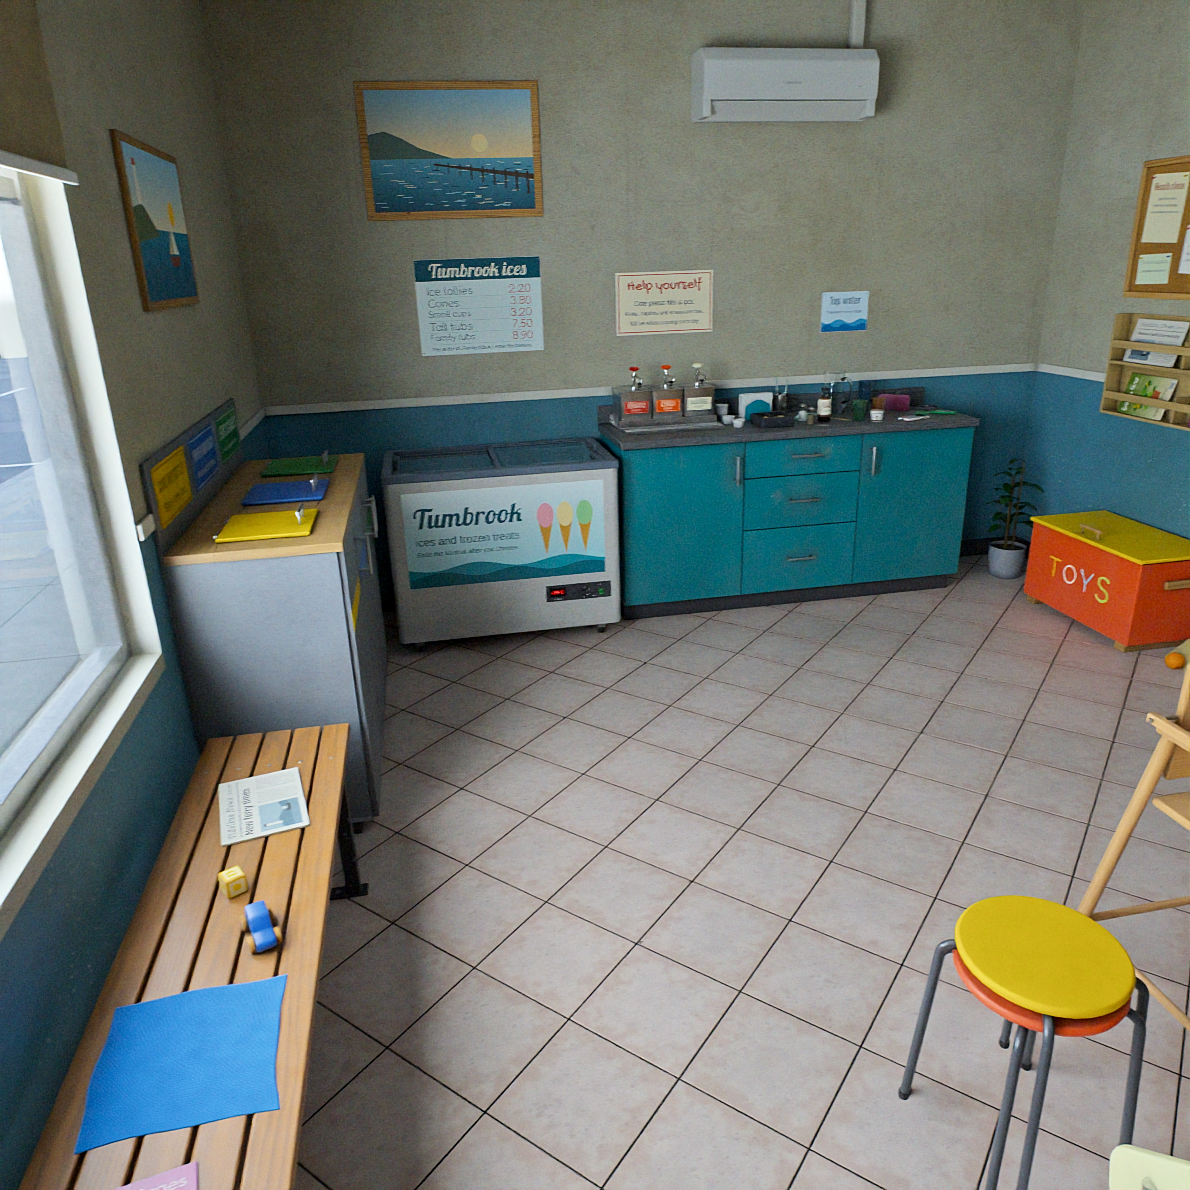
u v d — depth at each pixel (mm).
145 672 2291
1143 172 4083
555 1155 1808
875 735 3349
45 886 1613
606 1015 2144
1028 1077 1940
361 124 3941
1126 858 2625
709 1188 1732
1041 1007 1513
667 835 2810
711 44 4106
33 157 1814
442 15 3870
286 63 3823
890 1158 1777
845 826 2823
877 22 4205
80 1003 1707
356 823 2856
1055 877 2558
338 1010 2184
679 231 4361
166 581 2478
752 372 4667
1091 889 2088
